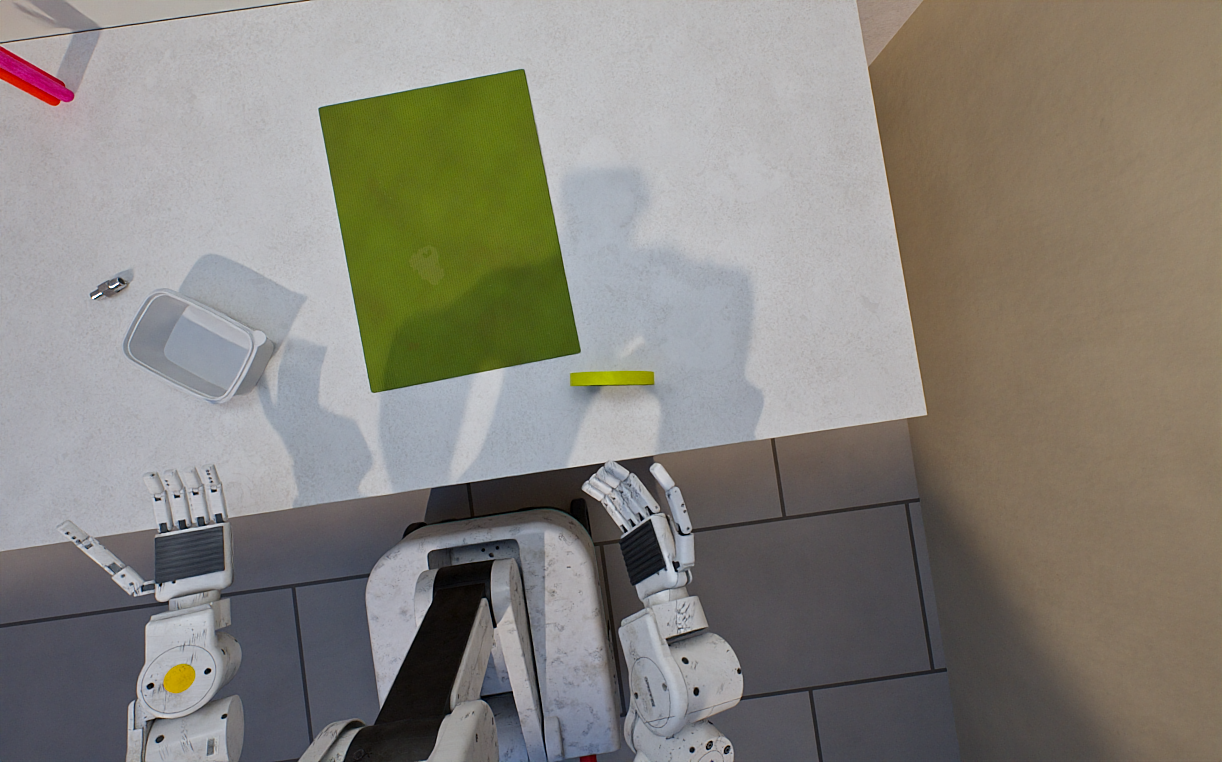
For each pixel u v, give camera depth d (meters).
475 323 0.857
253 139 0.869
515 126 0.868
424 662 0.863
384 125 0.867
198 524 0.706
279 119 0.871
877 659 1.562
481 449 0.853
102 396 0.854
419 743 0.688
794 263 0.865
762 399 0.857
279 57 0.874
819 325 0.862
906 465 1.582
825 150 0.872
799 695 1.557
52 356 0.856
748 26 0.879
